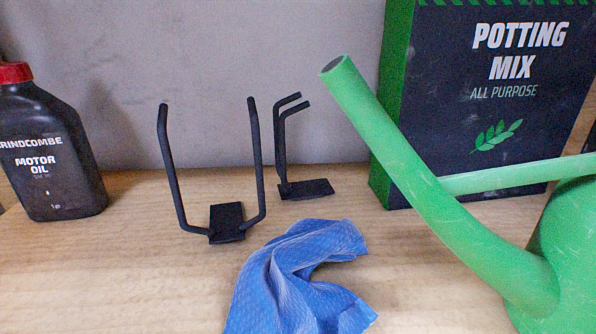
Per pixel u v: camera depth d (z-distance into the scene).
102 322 0.322
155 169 0.622
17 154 0.417
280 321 0.309
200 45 0.522
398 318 0.322
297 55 0.537
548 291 0.256
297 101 0.576
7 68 0.378
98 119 0.573
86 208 0.473
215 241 0.409
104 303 0.343
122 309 0.336
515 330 0.307
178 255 0.408
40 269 0.389
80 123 0.447
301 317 0.297
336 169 0.611
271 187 0.555
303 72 0.551
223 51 0.528
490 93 0.411
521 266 0.248
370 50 0.539
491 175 0.218
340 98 0.183
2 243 0.432
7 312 0.333
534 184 0.509
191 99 0.564
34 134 0.408
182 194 0.539
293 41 0.526
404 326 0.314
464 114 0.421
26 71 0.395
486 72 0.395
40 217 0.467
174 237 0.440
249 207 0.502
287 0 0.496
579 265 0.242
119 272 0.383
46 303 0.344
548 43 0.390
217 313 0.331
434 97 0.402
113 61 0.527
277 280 0.341
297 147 0.620
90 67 0.529
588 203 0.237
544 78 0.413
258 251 0.336
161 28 0.506
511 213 0.477
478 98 0.413
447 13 0.355
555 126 0.455
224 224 0.440
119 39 0.511
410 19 0.358
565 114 0.448
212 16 0.502
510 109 0.427
